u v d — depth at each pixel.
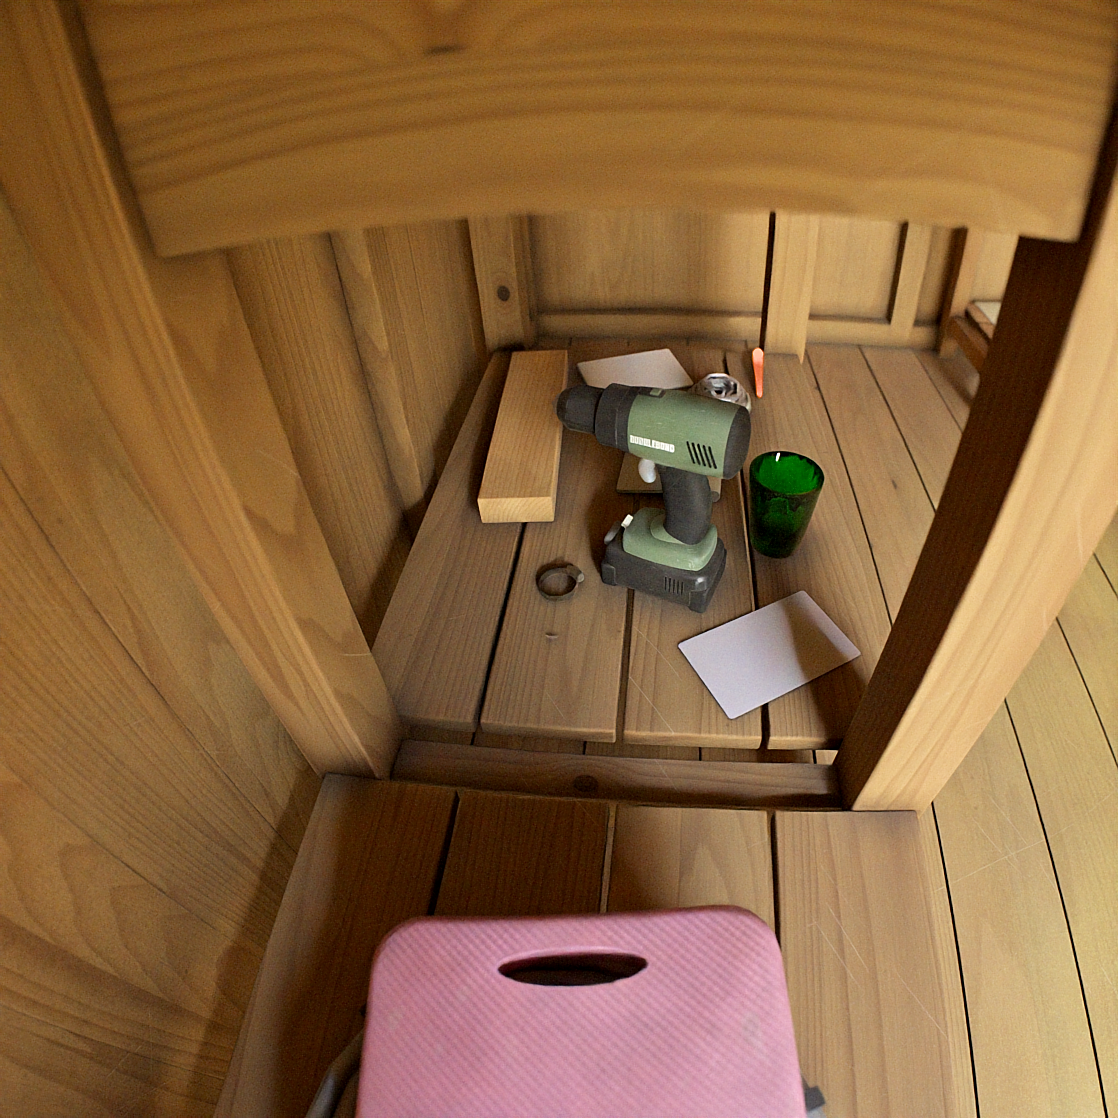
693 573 0.677
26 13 0.189
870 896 0.468
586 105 0.221
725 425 0.562
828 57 0.196
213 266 0.325
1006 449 0.297
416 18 0.204
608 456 0.911
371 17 0.204
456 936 0.376
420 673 0.669
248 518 0.380
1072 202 0.209
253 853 0.565
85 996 0.343
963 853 0.679
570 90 0.218
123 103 0.228
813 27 0.190
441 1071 0.318
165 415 0.330
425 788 0.575
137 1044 0.382
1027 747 0.763
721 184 0.235
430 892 0.505
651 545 0.683
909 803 0.509
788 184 0.230
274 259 0.569
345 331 0.731
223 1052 0.483
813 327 1.561
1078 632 0.884
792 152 0.222
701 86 0.211
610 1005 0.340
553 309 1.672
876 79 0.197
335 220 0.262
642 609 0.709
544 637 0.692
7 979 0.286
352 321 0.738
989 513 0.316
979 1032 0.535
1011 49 0.179
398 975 0.359
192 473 0.357
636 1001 0.341
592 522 0.815
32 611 0.334
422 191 0.251
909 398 1.380
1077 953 0.568
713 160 0.229
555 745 0.846
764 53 0.199
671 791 0.579
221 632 0.527
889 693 0.460
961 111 0.198
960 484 0.353
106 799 0.389
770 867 0.703
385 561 0.884
